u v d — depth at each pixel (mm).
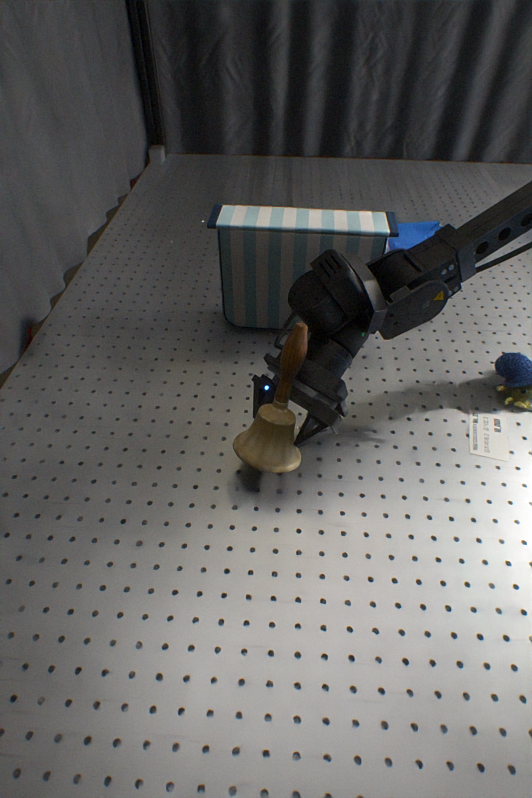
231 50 1192
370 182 1225
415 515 531
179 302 828
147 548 501
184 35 1179
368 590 470
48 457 586
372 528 519
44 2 758
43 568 484
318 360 521
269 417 506
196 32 1168
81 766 369
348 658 436
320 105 1279
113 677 414
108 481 561
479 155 1332
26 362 713
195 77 1242
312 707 399
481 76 1196
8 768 367
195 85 1256
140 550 499
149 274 894
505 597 466
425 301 500
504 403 649
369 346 744
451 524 523
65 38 848
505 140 1308
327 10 1129
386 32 1150
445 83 1219
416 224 1007
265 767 370
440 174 1271
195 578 478
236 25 1156
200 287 863
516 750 377
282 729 388
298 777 365
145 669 419
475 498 547
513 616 453
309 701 402
